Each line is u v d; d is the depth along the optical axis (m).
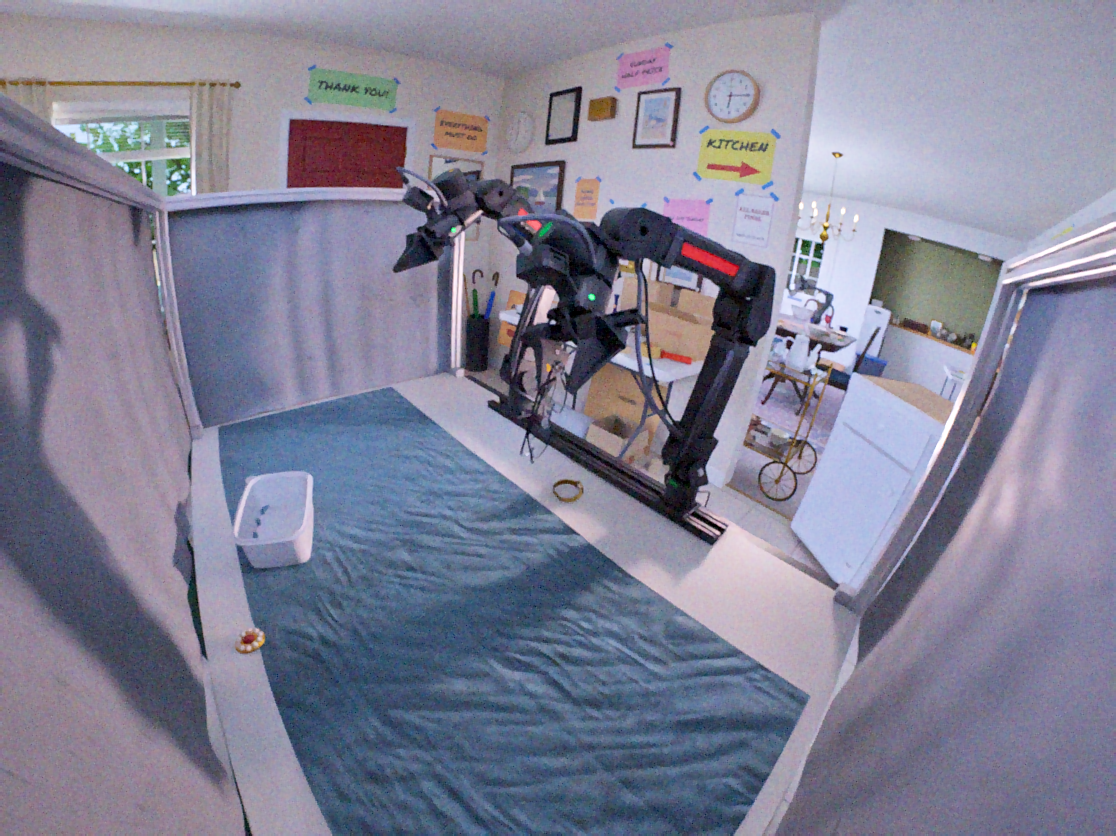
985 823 0.081
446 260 1.180
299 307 0.933
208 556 0.509
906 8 0.875
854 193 4.081
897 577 0.449
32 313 0.168
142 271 0.518
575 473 0.870
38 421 0.165
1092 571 0.099
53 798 0.080
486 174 3.077
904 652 0.275
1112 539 0.094
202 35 1.330
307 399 1.048
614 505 0.779
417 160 2.656
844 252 4.781
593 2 1.476
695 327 1.801
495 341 3.656
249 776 0.262
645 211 0.455
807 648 0.479
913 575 0.399
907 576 0.415
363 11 1.515
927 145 1.960
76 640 0.144
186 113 1.495
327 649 0.427
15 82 0.803
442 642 0.471
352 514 0.668
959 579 0.243
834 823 0.189
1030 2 0.575
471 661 0.452
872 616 0.473
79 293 0.256
